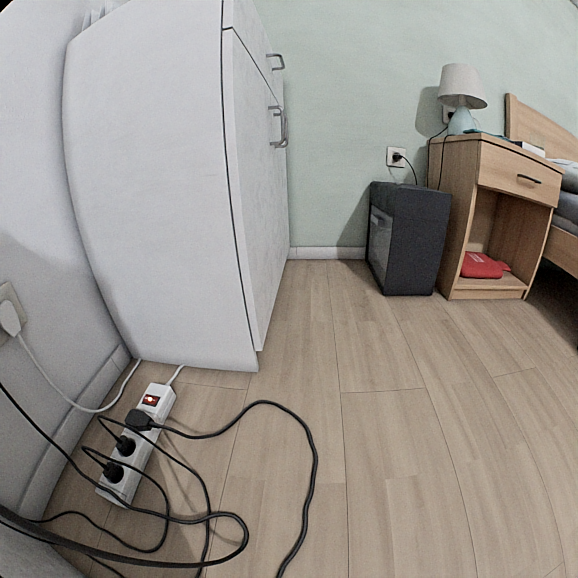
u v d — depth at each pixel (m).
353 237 1.011
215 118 0.252
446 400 0.393
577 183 0.377
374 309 0.696
